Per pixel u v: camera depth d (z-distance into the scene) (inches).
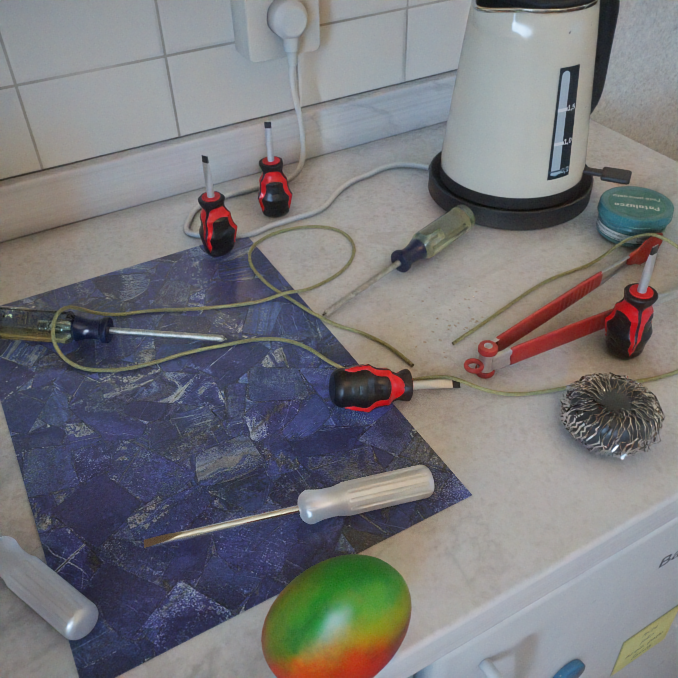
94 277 28.03
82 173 30.11
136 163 31.03
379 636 14.23
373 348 24.64
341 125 35.10
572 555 18.48
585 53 26.97
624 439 20.18
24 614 17.52
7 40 26.60
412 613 17.34
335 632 14.04
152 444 21.48
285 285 27.40
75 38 27.68
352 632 14.03
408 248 27.74
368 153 35.68
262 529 19.15
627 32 42.24
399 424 21.90
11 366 24.23
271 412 22.38
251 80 32.17
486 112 28.14
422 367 23.87
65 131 29.44
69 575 18.24
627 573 22.78
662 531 22.15
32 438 21.76
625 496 19.80
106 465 20.91
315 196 32.57
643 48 43.66
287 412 22.37
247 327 25.54
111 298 26.98
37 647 16.89
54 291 27.39
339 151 35.90
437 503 19.67
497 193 29.64
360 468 20.64
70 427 22.07
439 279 27.58
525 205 29.74
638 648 28.98
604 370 23.60
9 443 21.70
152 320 25.94
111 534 19.13
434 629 17.02
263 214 31.47
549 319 25.23
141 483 20.39
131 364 24.18
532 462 20.76
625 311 22.98
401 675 17.13
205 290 27.25
